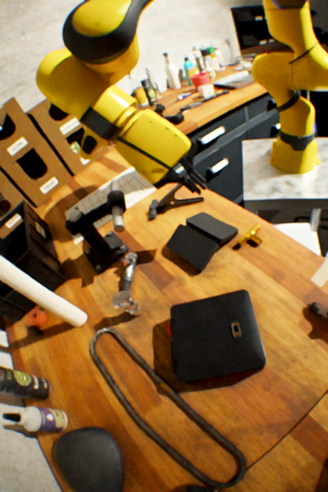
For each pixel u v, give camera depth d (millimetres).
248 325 343
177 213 588
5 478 232
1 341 528
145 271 516
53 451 340
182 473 279
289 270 416
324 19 1558
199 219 513
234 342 335
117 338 445
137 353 416
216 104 943
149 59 1187
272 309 387
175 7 923
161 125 334
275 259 438
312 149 643
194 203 591
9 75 742
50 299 399
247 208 735
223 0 1010
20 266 465
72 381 418
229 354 327
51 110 970
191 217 520
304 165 676
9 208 864
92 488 253
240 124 1066
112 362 420
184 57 1177
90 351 446
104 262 559
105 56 217
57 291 568
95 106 293
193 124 879
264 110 1099
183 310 389
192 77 1090
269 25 362
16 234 680
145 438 326
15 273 328
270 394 314
